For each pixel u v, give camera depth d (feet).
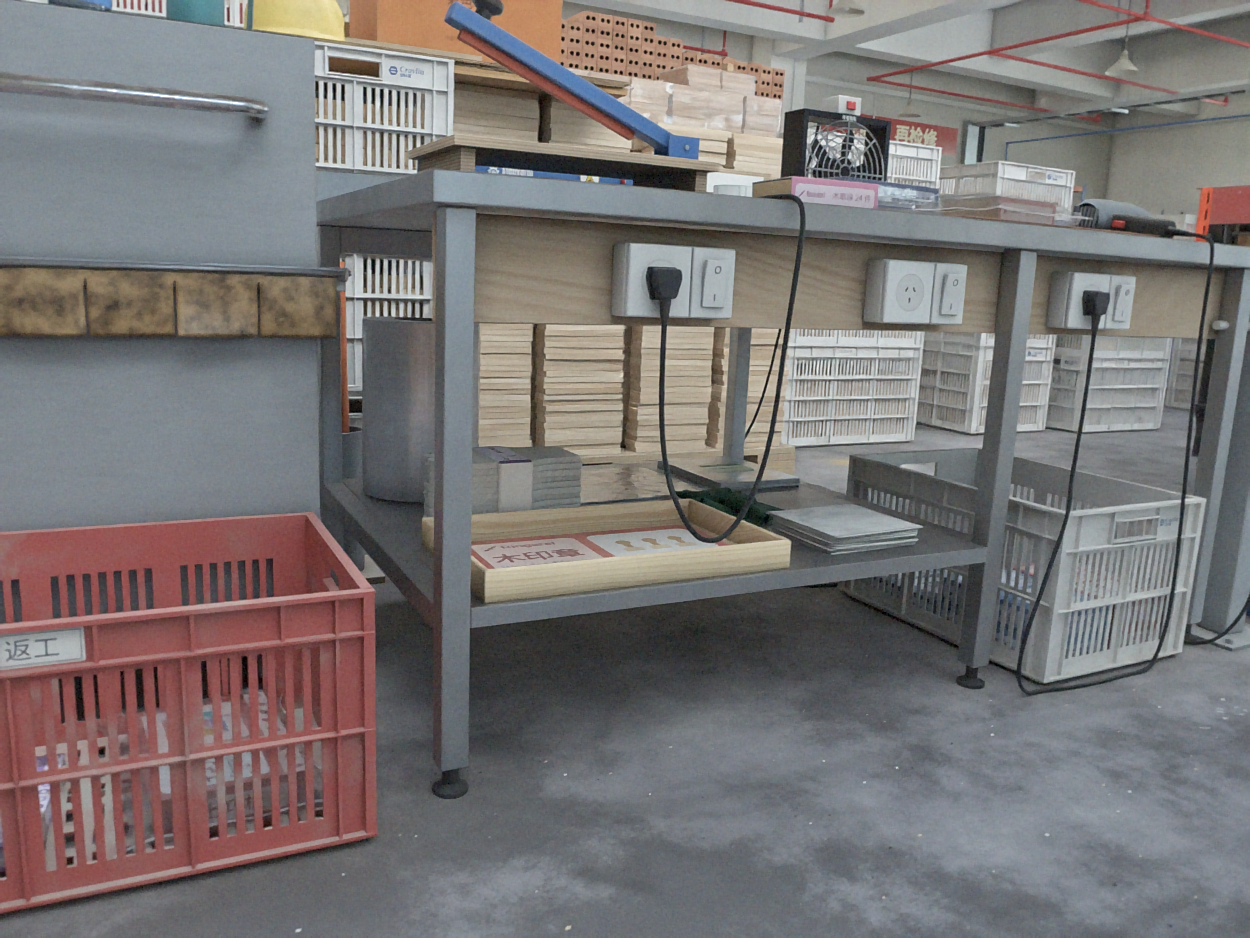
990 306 4.813
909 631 5.939
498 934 3.044
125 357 3.905
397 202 3.705
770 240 4.161
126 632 3.008
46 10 3.562
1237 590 5.964
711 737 4.445
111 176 3.762
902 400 13.208
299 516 4.282
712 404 9.396
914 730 4.597
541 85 4.682
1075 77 39.712
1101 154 47.331
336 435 5.728
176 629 3.074
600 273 3.834
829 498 5.936
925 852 3.591
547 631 5.683
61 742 4.008
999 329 4.821
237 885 3.220
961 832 3.735
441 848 3.491
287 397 4.220
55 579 3.938
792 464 9.751
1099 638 5.330
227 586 4.253
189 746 3.160
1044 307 4.987
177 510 4.102
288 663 3.257
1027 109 44.598
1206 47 37.337
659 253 3.777
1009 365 4.785
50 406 3.815
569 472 4.918
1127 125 46.768
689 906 3.225
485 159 4.144
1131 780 4.187
